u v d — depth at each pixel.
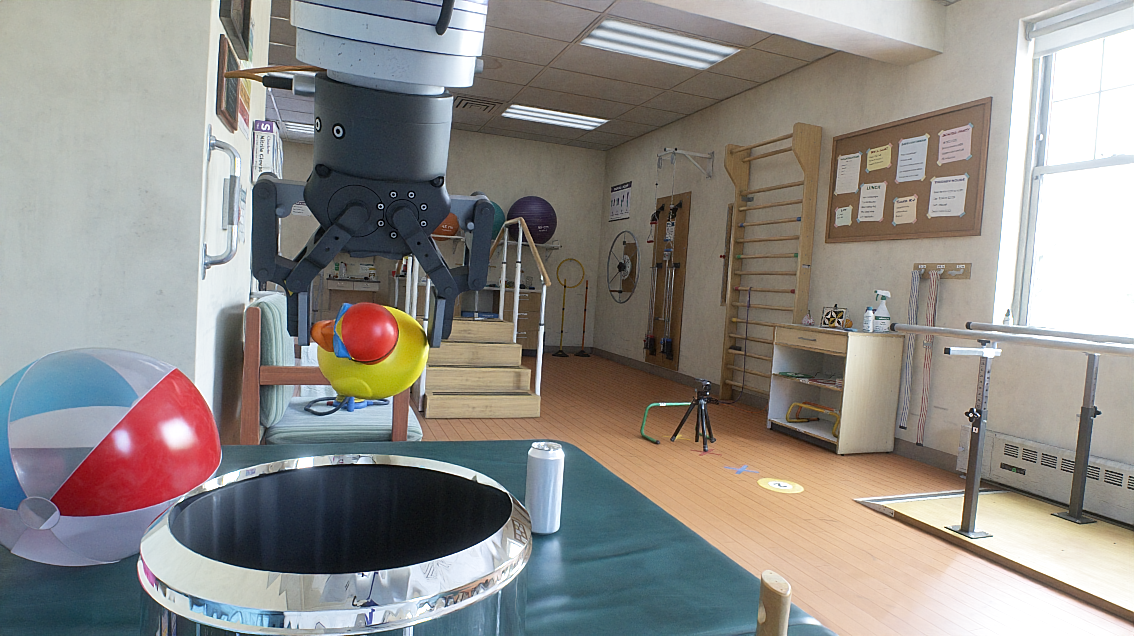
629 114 6.763
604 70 5.431
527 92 6.214
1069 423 3.055
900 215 4.054
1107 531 2.634
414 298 4.863
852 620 1.853
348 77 0.315
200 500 0.408
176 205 1.522
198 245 1.544
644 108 6.499
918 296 3.858
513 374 4.601
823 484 3.235
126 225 1.488
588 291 8.717
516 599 0.362
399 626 0.294
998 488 3.340
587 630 0.809
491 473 1.447
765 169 5.398
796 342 4.256
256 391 1.824
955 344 3.662
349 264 9.804
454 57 0.314
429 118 0.329
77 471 0.788
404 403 1.973
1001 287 3.456
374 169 0.327
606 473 1.500
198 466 0.912
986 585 2.136
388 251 0.376
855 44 3.793
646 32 4.548
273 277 0.367
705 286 6.198
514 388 4.611
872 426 3.936
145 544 0.329
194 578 0.294
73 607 0.770
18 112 1.397
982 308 3.514
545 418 4.404
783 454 3.812
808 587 2.055
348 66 0.297
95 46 1.439
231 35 1.733
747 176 5.572
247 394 1.816
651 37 4.633
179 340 1.545
